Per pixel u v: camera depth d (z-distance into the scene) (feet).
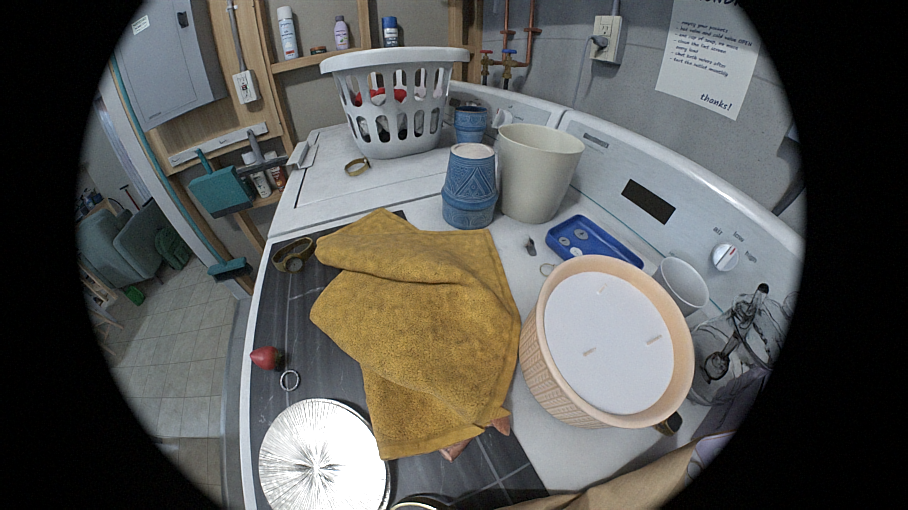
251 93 1.882
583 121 1.116
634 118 1.316
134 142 1.346
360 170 1.424
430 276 0.655
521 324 0.639
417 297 0.629
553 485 0.268
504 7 2.095
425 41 2.689
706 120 0.804
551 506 0.209
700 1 0.495
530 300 0.707
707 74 0.686
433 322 0.569
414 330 0.530
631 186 0.884
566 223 0.958
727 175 0.757
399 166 1.536
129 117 1.163
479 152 0.881
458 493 0.278
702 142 0.873
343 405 0.410
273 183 3.002
